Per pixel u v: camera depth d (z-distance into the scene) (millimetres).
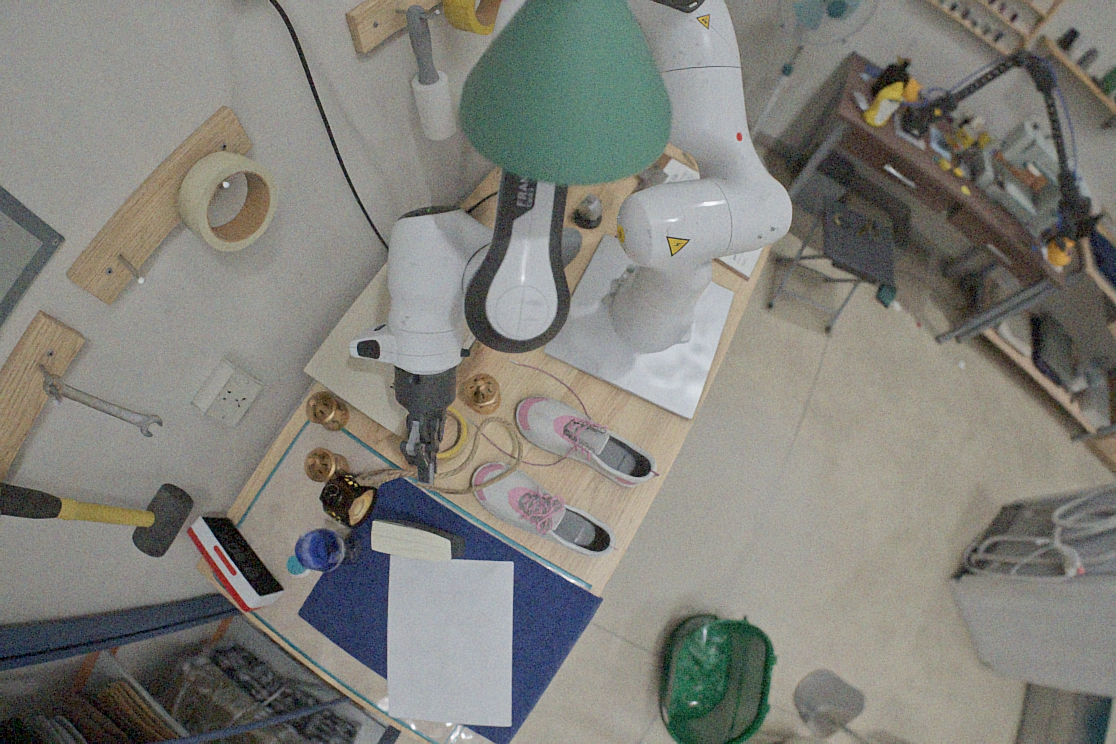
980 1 975
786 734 1257
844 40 1345
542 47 226
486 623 691
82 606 444
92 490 424
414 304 471
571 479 791
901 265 2018
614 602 1428
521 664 670
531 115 251
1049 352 1593
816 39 1568
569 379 854
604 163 269
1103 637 744
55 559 382
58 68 206
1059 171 932
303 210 588
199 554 711
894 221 2071
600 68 231
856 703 1280
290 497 742
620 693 1315
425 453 538
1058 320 1735
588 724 1270
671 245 531
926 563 1496
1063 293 1611
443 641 675
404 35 550
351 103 549
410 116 679
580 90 238
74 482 392
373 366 723
